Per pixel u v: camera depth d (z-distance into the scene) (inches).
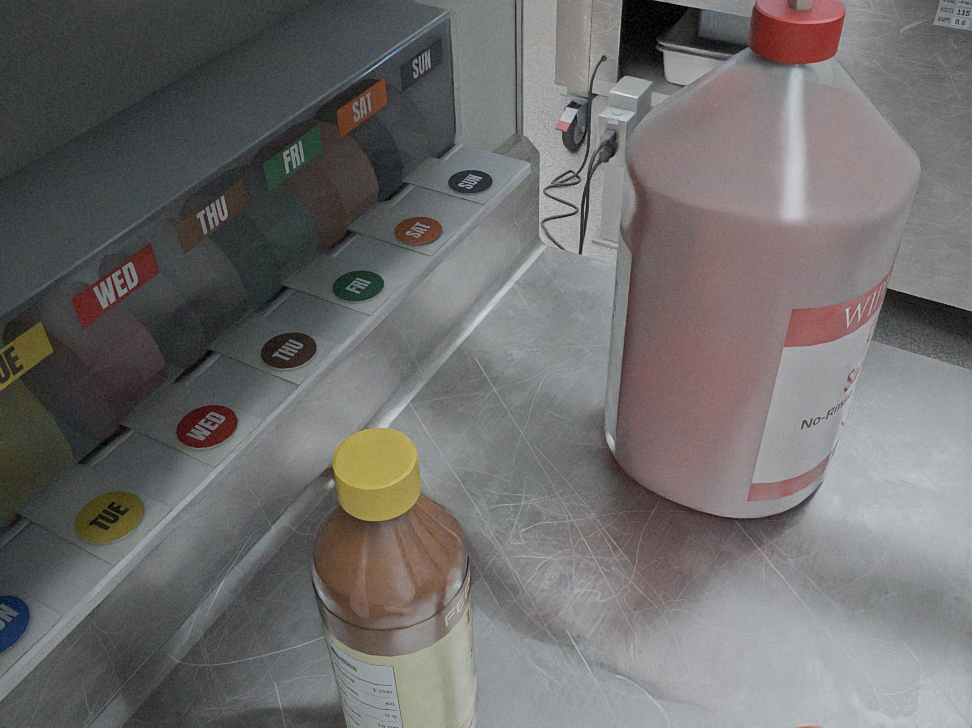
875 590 22.36
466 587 15.97
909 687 20.53
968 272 72.21
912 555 23.08
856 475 25.00
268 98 17.60
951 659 21.00
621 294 22.13
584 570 22.97
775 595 22.32
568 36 98.53
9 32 15.01
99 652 19.44
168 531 14.42
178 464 15.14
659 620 21.90
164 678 21.10
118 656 20.02
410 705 16.65
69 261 13.88
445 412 27.09
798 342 19.98
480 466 25.54
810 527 23.77
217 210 15.83
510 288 31.31
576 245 93.92
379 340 25.55
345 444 14.56
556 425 26.61
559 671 21.00
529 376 28.13
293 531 24.04
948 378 27.65
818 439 22.43
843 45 66.93
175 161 15.96
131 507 14.41
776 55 18.40
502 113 30.81
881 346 28.76
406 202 20.71
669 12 112.54
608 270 31.92
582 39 97.94
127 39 17.03
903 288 75.64
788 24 17.94
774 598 22.26
